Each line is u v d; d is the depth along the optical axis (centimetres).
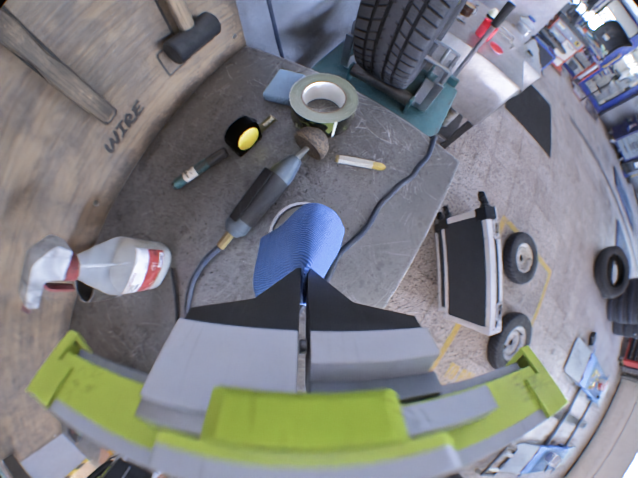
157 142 37.5
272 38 48.8
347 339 5.9
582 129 166.7
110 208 35.3
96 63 15.2
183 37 22.5
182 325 5.6
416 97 65.0
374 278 38.0
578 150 158.5
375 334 6.1
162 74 28.2
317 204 16.6
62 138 17.2
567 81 179.7
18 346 15.1
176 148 37.6
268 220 37.7
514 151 143.5
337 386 5.4
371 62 43.4
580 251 143.7
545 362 130.5
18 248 15.0
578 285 140.2
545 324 133.1
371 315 7.3
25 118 9.3
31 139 11.8
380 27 30.8
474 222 84.0
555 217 142.5
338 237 19.3
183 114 38.3
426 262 129.3
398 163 40.0
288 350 5.4
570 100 171.4
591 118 178.2
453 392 5.5
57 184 20.0
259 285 18.4
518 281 123.3
